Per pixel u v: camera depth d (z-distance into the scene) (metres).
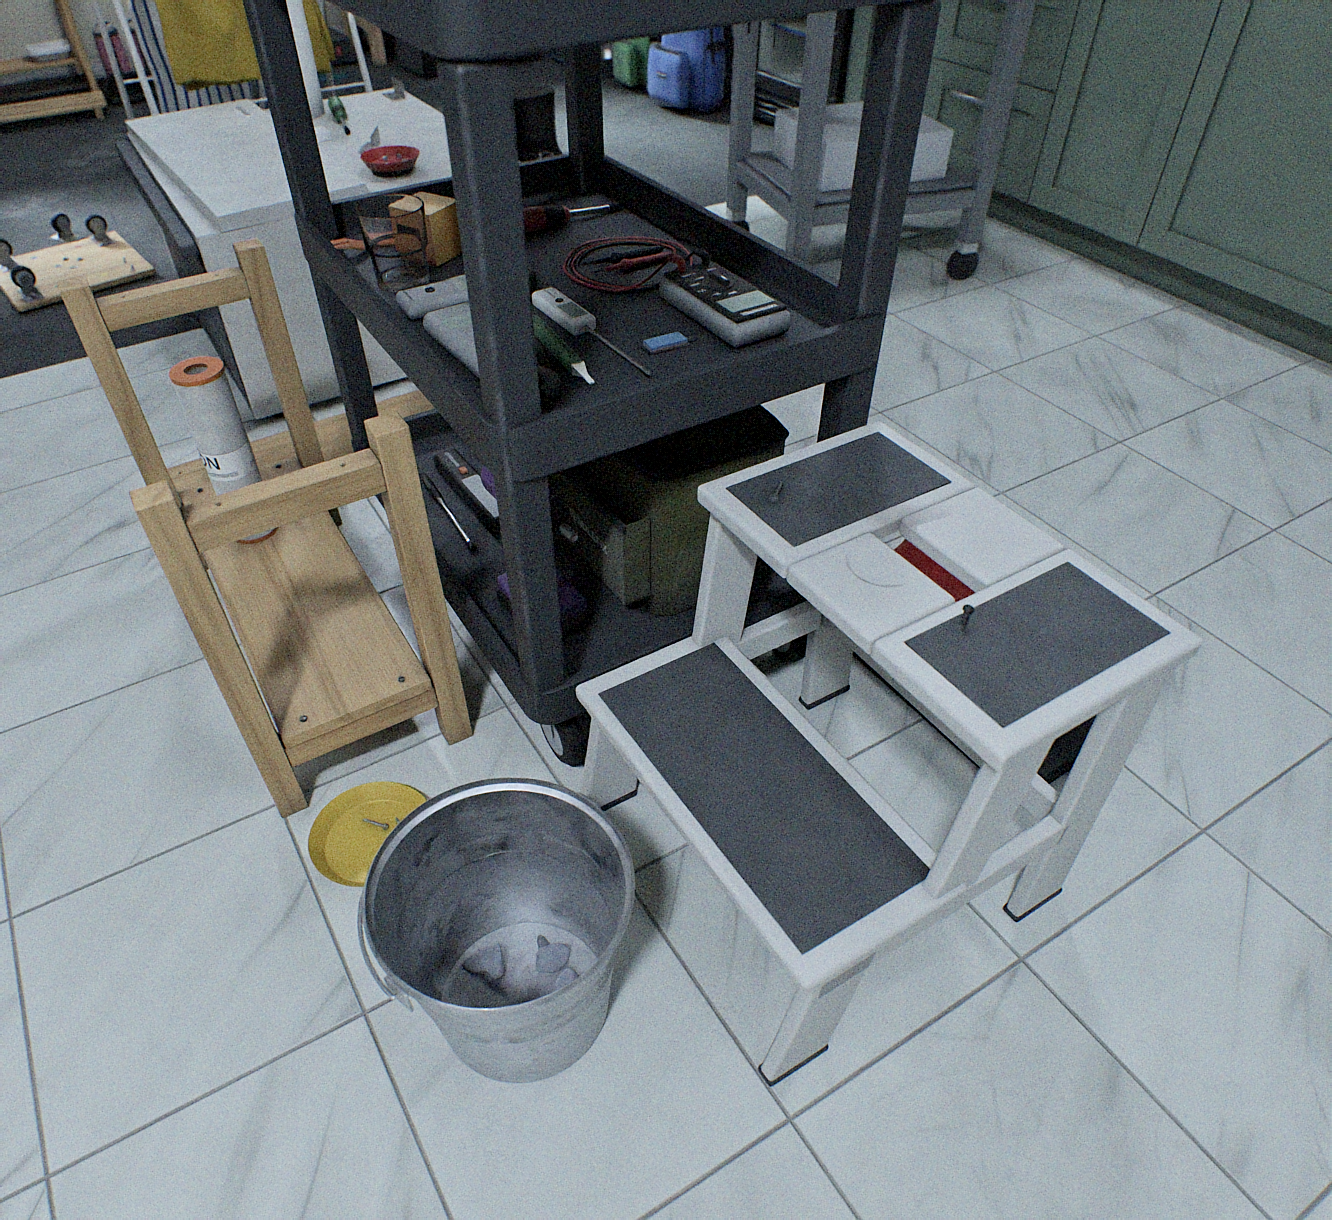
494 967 0.952
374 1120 0.869
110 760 1.178
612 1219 0.809
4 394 1.850
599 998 0.845
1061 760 1.125
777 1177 0.832
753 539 0.840
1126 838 1.084
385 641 1.147
